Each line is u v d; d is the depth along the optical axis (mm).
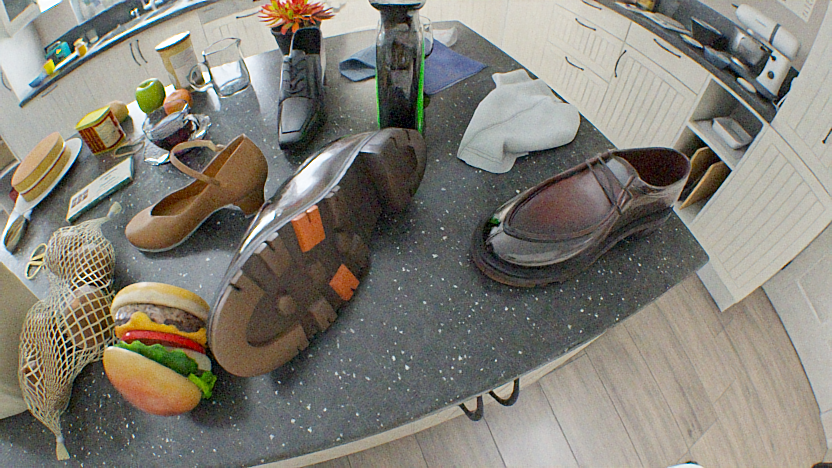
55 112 1266
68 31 1227
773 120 712
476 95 542
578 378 1120
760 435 840
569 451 966
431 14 1945
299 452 243
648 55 1195
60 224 388
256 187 352
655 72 1201
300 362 287
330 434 251
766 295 1263
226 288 211
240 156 319
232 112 530
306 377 280
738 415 927
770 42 672
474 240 340
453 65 603
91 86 1323
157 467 215
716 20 1049
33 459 173
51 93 1160
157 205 369
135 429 232
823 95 448
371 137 328
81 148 523
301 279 267
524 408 1069
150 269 341
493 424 1041
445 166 433
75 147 500
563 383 1113
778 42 628
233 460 231
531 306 320
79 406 232
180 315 228
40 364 197
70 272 265
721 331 1175
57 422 206
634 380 1095
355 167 315
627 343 1187
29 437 188
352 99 533
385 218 383
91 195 409
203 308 253
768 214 851
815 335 892
